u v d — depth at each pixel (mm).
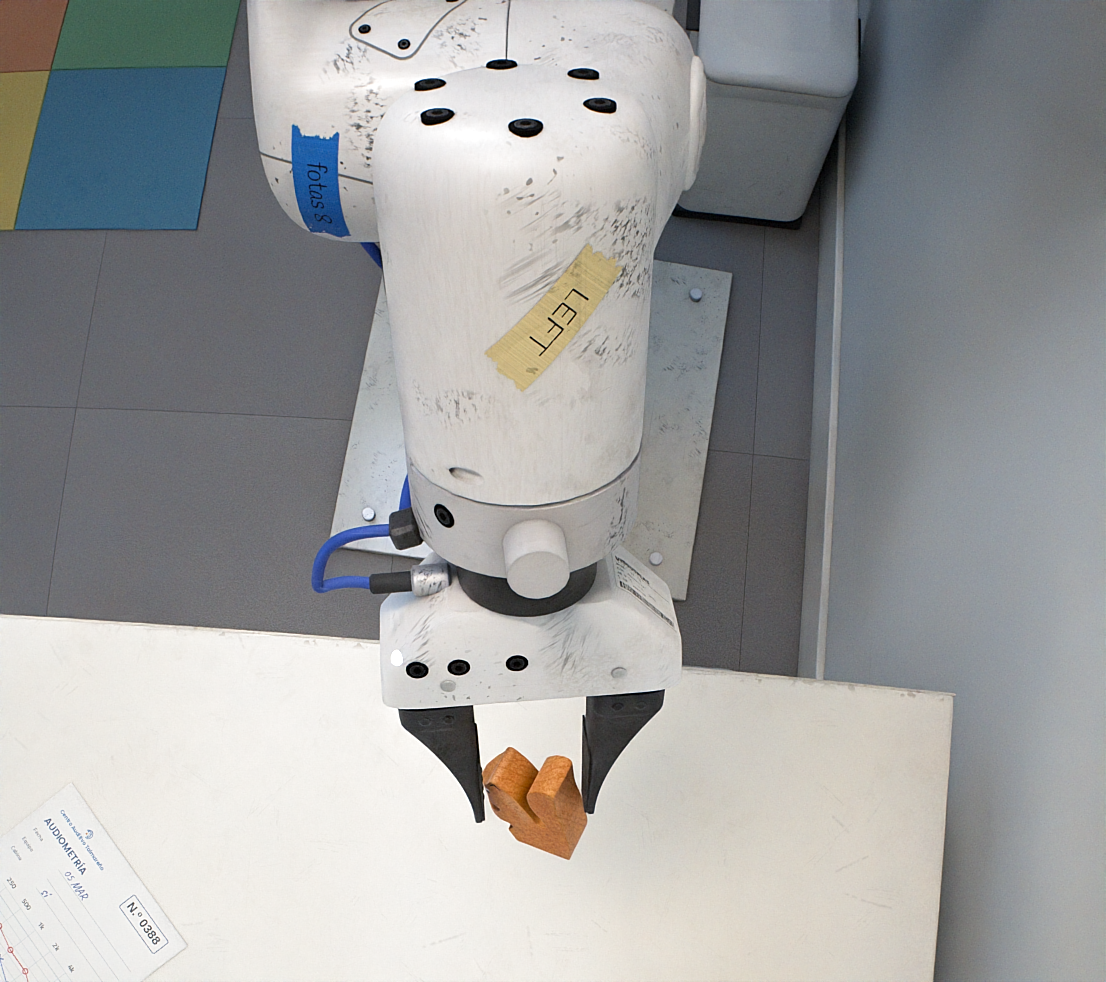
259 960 769
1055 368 755
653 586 404
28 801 773
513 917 770
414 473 329
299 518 1529
